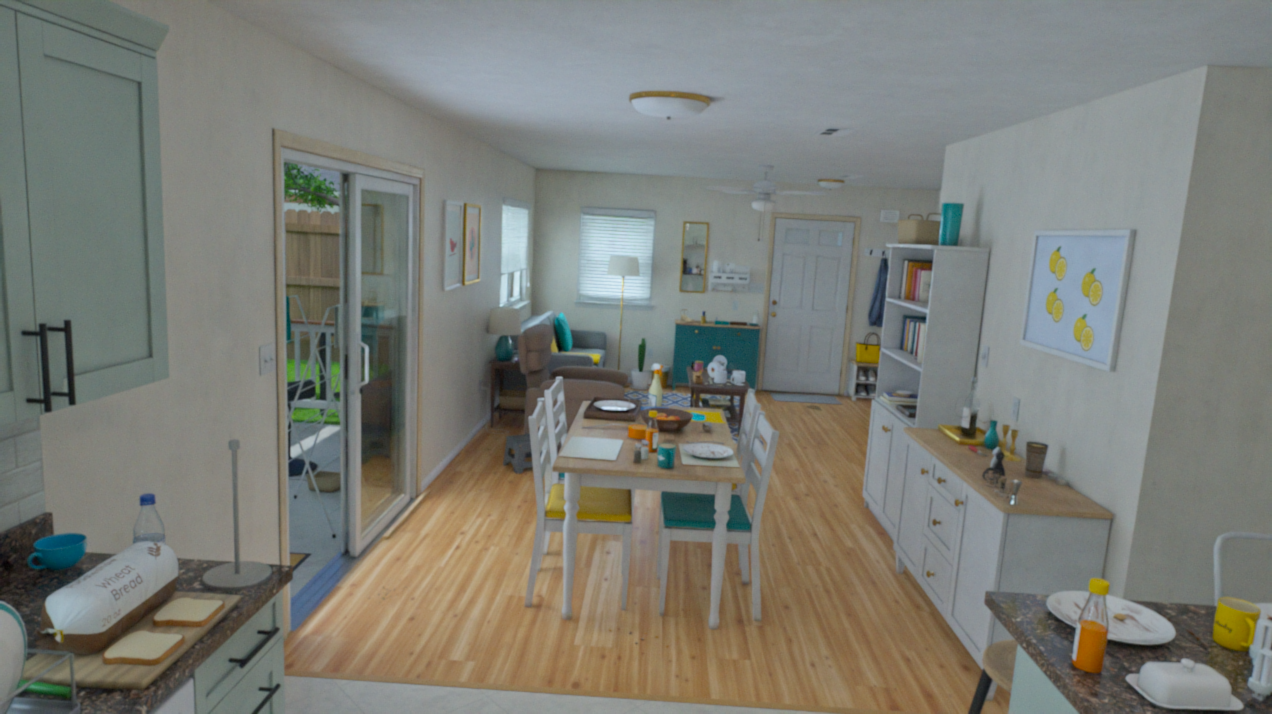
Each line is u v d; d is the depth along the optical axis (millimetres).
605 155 7168
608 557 4465
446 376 5847
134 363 1824
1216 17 2184
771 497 5660
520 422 7423
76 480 2129
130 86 1767
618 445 3920
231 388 2883
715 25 2552
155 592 1704
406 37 2959
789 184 9228
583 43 2899
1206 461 2923
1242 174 2763
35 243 1515
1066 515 3095
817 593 4153
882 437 5179
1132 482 2996
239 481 2977
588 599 3944
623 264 9043
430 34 2890
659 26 2603
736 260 9383
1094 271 3322
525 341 6170
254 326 3021
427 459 5476
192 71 2537
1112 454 3136
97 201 1685
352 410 4135
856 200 9232
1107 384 3199
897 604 4077
